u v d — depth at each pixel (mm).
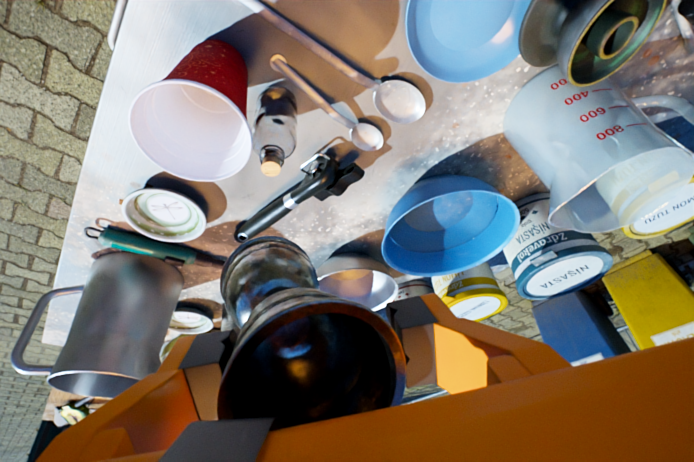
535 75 328
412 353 81
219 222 449
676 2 271
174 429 71
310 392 97
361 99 332
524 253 434
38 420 4268
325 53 282
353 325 97
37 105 1084
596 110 276
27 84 1027
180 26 266
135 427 63
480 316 546
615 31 252
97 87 1063
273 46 285
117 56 277
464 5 272
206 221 413
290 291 87
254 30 274
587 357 2223
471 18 280
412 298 93
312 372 103
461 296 488
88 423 59
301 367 105
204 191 404
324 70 306
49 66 996
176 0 251
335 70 307
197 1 254
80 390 441
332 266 485
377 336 81
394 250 455
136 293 449
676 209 368
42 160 1248
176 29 267
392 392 78
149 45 274
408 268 464
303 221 464
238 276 128
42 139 1181
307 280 130
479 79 309
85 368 374
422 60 293
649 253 2206
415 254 480
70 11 892
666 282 2069
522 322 3024
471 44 297
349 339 100
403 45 295
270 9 263
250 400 84
